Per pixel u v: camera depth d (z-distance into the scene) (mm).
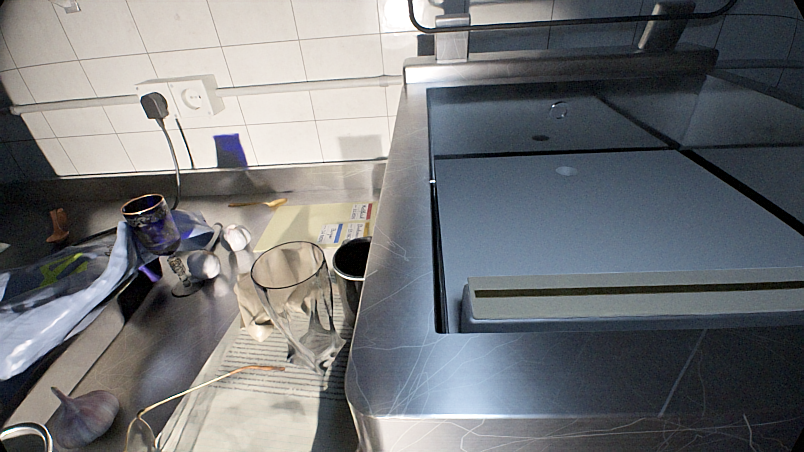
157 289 548
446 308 245
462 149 429
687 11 364
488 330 137
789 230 272
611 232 287
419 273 139
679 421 89
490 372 102
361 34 627
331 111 709
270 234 653
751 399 88
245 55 656
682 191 332
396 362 107
